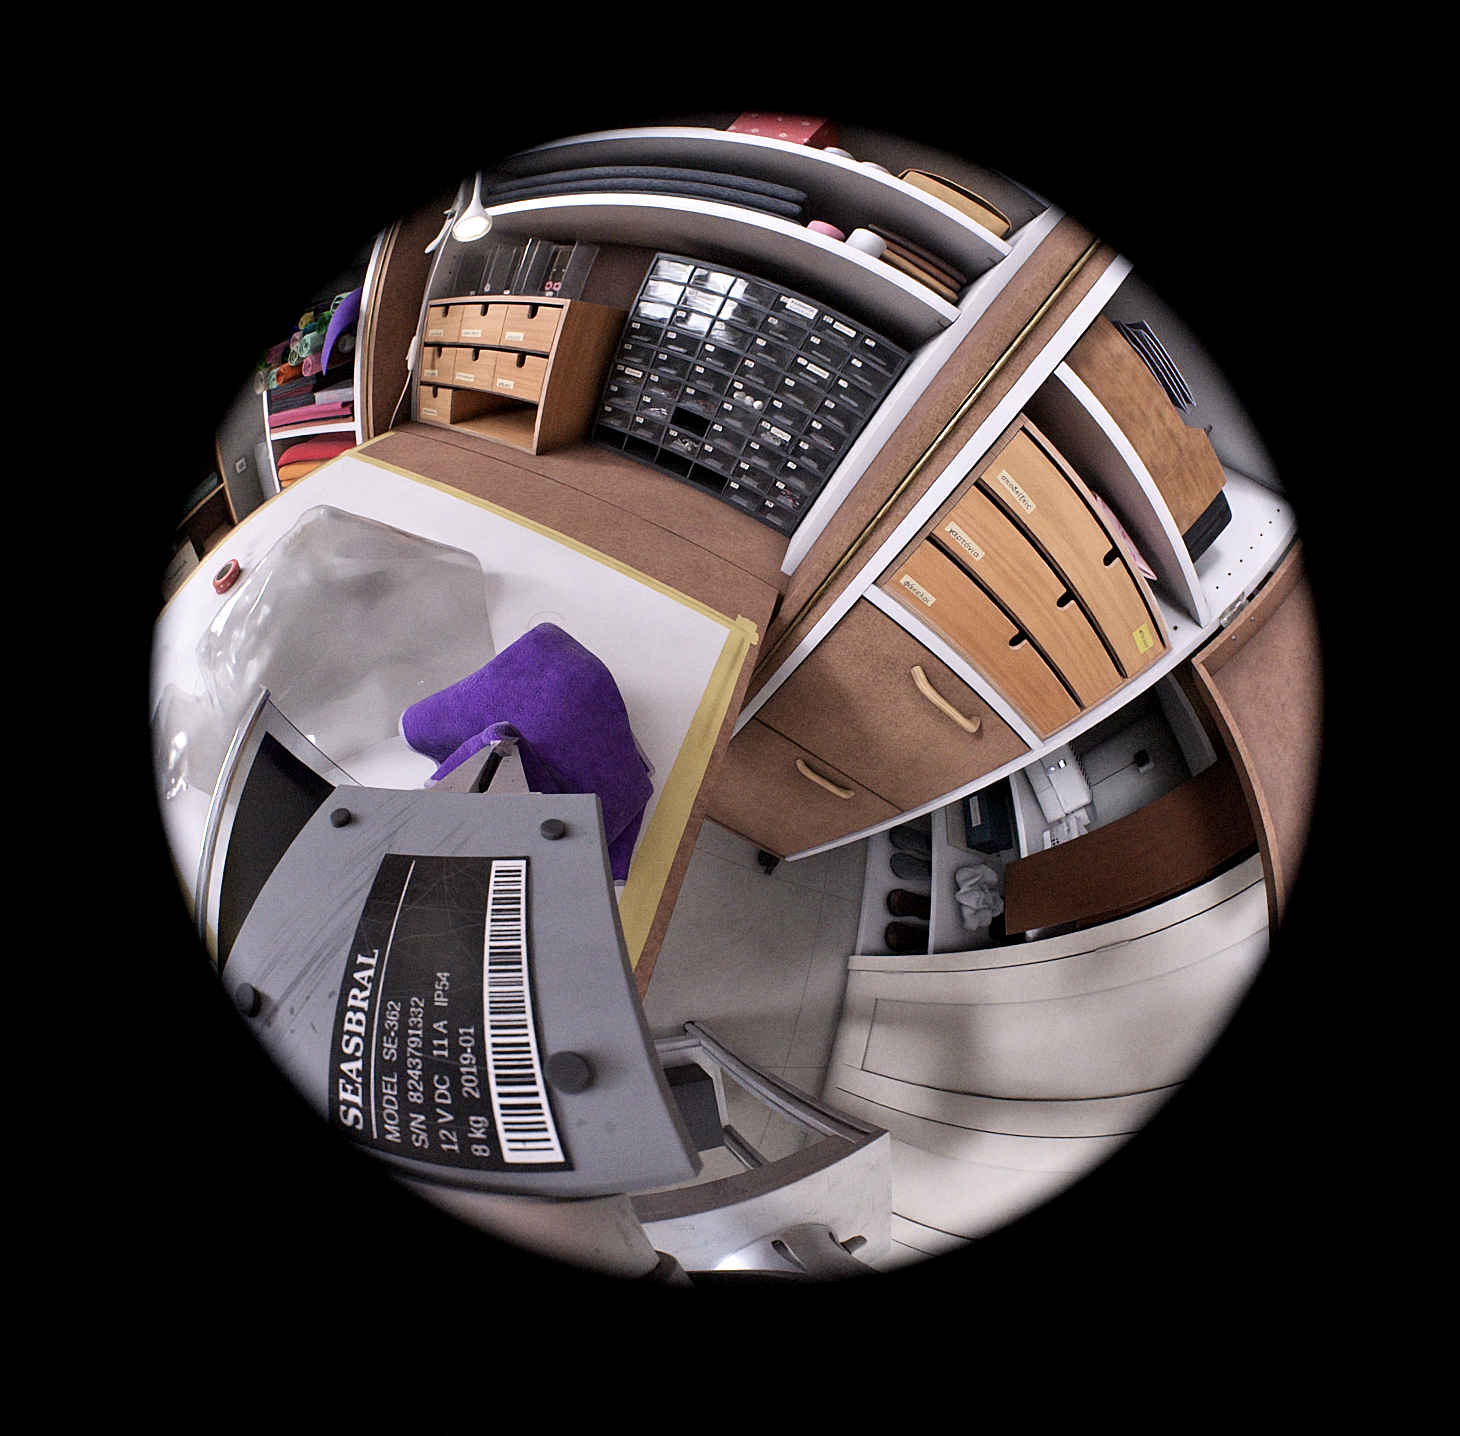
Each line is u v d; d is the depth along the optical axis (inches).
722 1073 24.04
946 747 18.52
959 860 37.11
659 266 9.31
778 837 34.47
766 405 15.22
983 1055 15.02
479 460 13.40
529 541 11.80
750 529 19.72
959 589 12.58
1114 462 6.29
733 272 9.21
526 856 2.33
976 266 4.95
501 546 11.06
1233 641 4.93
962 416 7.79
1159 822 12.80
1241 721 4.64
